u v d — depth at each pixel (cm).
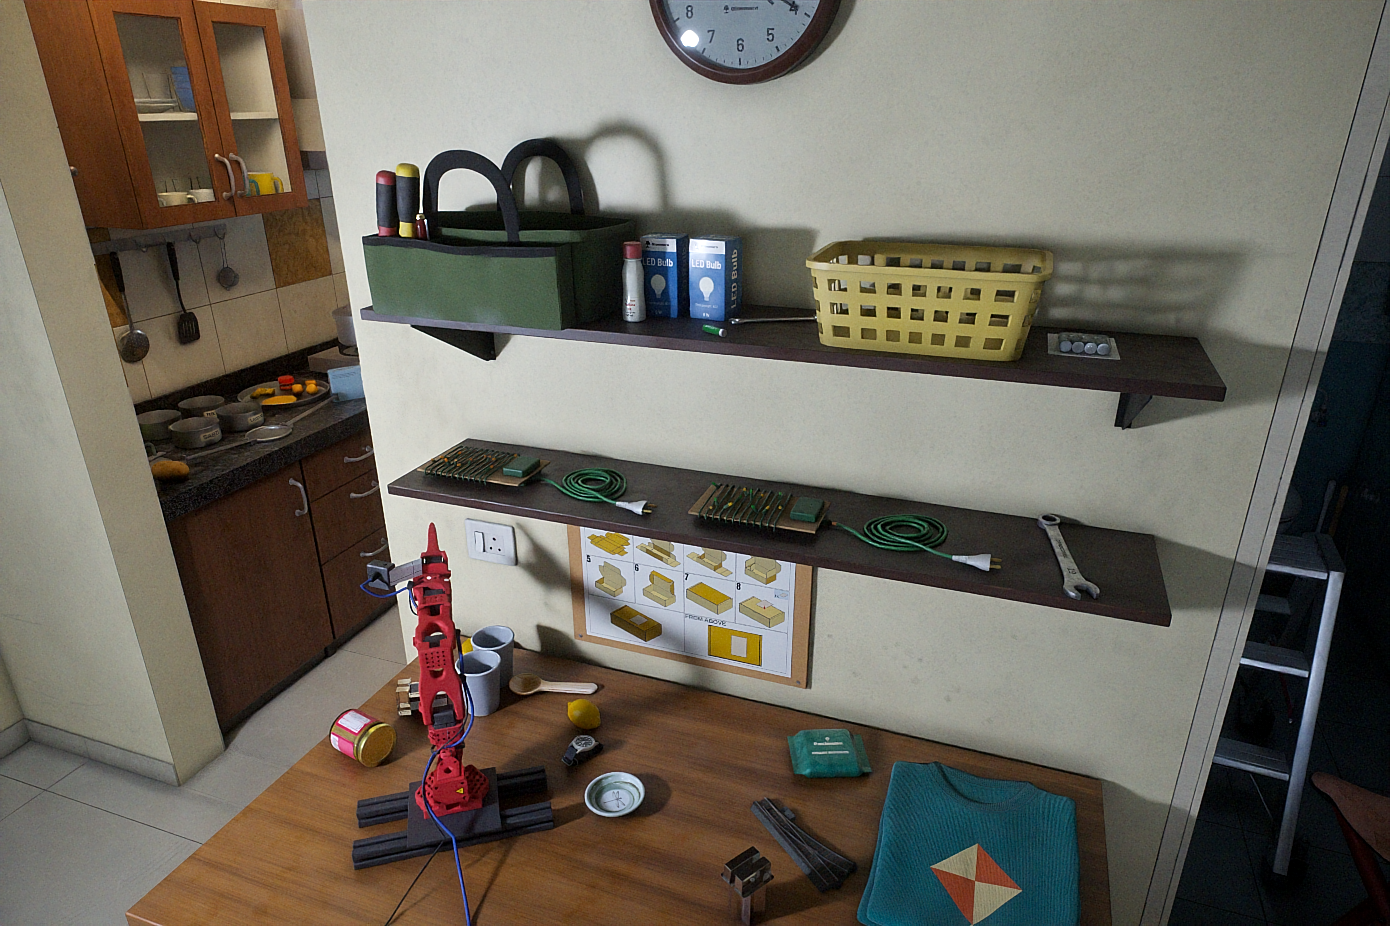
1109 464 130.3
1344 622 328.7
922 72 119.9
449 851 133.9
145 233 282.9
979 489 138.5
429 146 149.9
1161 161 114.1
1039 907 120.3
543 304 122.7
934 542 128.5
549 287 121.3
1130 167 115.6
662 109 133.9
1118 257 119.9
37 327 201.2
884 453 141.8
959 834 131.9
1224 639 134.0
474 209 151.3
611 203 142.3
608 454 160.2
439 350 164.8
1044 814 136.0
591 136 139.3
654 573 165.0
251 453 265.4
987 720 153.2
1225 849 229.8
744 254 137.7
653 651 172.1
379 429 177.1
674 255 128.0
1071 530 133.1
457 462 154.3
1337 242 111.0
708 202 136.7
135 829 237.0
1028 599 117.0
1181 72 110.0
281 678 286.2
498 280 123.5
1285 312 115.5
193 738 253.7
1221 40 107.5
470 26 139.6
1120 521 132.8
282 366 339.9
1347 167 107.9
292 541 282.7
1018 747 153.0
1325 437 355.2
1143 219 117.2
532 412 162.6
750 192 133.9
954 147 121.9
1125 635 139.0
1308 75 105.9
